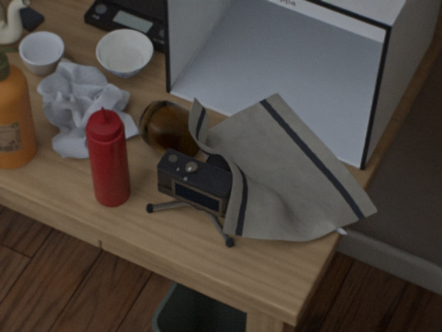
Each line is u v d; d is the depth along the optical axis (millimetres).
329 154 1792
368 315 2497
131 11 1930
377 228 2474
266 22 1949
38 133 1811
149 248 1694
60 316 2482
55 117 1793
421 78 1892
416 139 2191
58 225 1854
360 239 2517
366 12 1536
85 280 2534
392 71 1674
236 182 1627
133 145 1801
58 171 1770
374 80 1880
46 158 1784
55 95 1827
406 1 1554
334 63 1899
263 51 1912
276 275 1671
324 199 1744
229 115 1834
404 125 2177
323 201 1741
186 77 1876
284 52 1911
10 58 1899
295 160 1787
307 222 1713
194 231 1712
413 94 1872
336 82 1876
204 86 1866
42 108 1840
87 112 1774
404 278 2548
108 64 1870
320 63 1899
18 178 1761
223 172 1635
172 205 1716
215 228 1716
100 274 2544
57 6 1968
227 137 1811
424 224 2385
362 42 1926
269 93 1860
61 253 2573
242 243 1701
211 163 1652
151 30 1907
